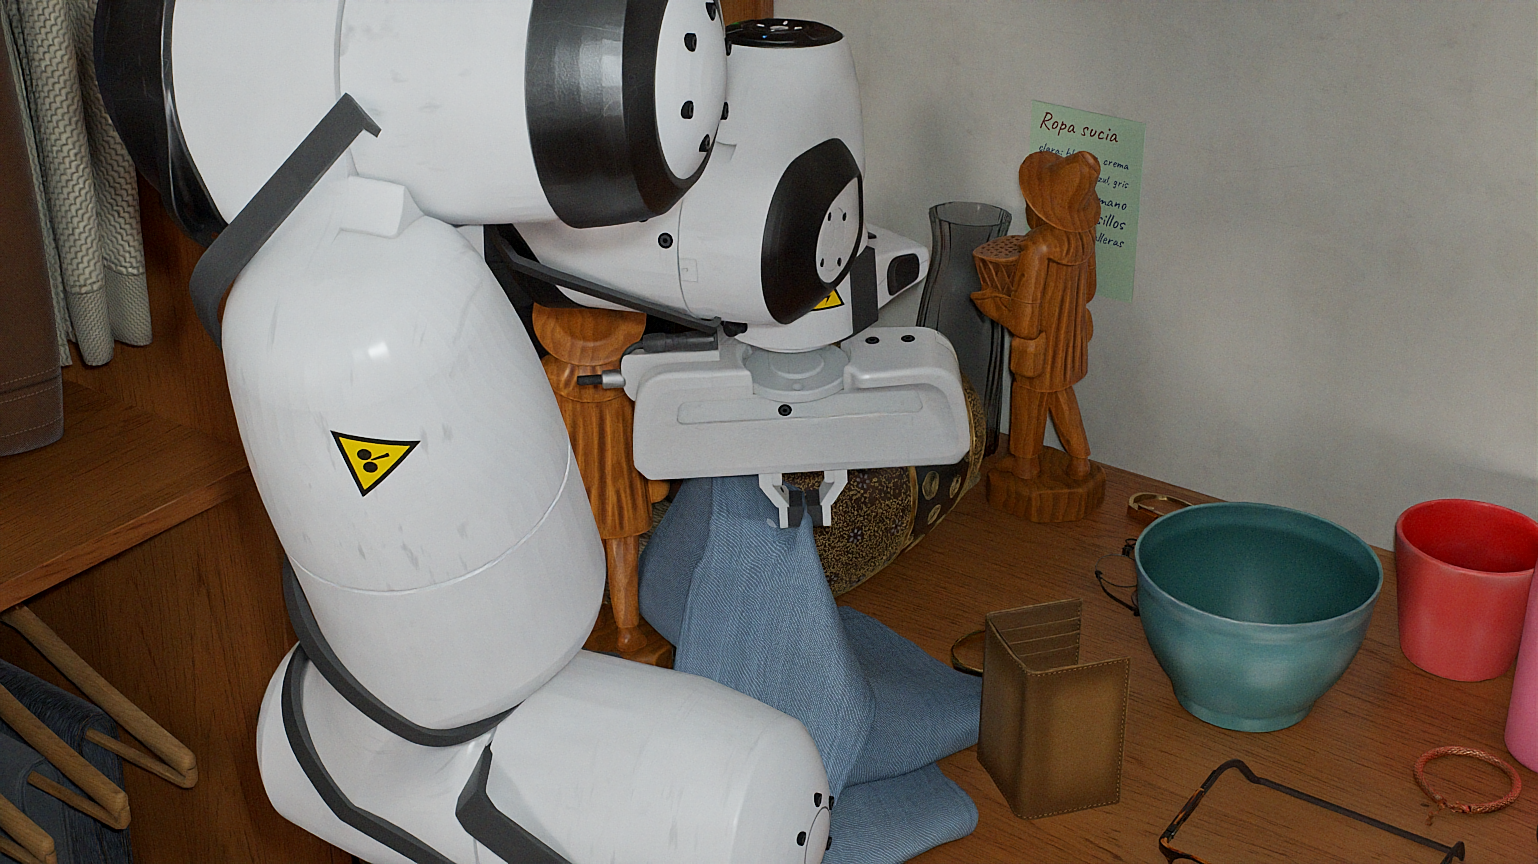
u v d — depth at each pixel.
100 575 1.653
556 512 0.763
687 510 1.436
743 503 1.324
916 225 1.815
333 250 0.697
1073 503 1.686
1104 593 1.595
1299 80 1.562
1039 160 1.602
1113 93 1.657
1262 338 1.657
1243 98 1.594
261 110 0.703
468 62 0.681
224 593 1.559
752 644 1.324
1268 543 1.500
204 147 0.716
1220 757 1.408
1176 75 1.619
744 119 1.103
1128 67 1.641
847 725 1.290
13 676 1.712
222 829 1.682
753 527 1.318
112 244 1.402
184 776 1.612
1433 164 1.525
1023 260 1.595
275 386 0.690
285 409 0.692
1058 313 1.621
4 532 1.373
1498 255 1.520
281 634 1.535
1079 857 1.313
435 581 0.739
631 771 0.850
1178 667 1.410
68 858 1.672
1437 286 1.556
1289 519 1.488
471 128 0.688
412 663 0.772
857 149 1.168
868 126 1.807
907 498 1.537
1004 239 1.665
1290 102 1.572
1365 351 1.609
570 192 0.697
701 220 1.076
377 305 0.686
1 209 1.310
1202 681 1.401
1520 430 1.558
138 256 1.407
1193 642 1.384
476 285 0.709
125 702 1.622
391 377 0.686
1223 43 1.587
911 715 1.383
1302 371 1.647
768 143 1.091
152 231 1.452
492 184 0.703
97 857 1.687
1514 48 1.461
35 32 1.308
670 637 1.412
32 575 1.333
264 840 1.651
